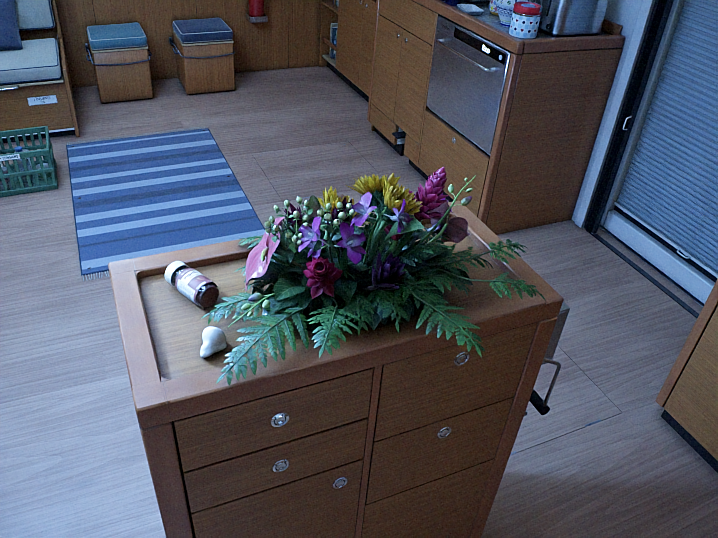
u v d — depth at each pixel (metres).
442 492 1.308
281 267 1.028
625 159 2.863
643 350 2.361
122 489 1.738
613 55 2.619
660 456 1.951
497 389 1.158
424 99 3.134
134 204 2.976
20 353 2.138
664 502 1.811
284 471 1.032
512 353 1.108
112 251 2.654
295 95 4.279
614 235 3.039
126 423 1.928
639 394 2.169
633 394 2.168
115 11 4.008
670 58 2.561
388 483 1.194
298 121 3.917
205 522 1.025
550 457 1.926
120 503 1.702
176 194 3.077
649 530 1.733
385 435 1.092
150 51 4.246
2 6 3.365
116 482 1.755
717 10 2.319
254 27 4.445
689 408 1.931
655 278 2.760
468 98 2.770
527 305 1.048
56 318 2.296
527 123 2.642
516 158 2.734
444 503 1.342
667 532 1.730
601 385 2.195
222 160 3.405
